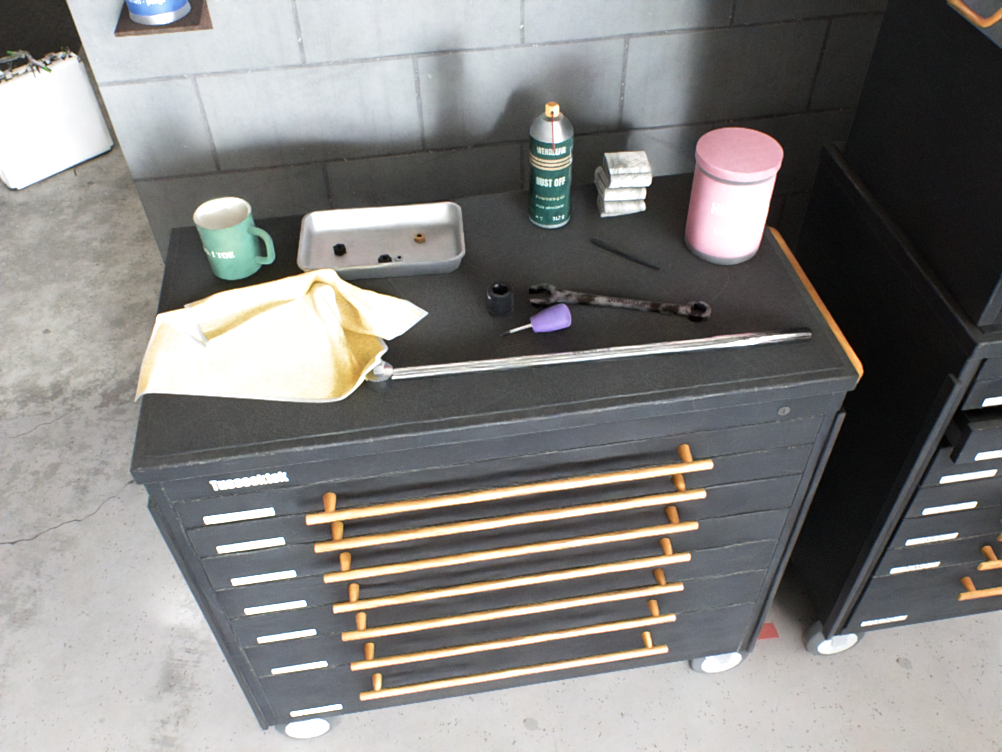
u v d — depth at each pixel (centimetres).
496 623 148.8
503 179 187.0
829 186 150.3
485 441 114.6
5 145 305.4
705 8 167.0
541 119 128.5
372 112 171.6
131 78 159.7
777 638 191.2
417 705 182.6
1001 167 108.6
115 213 307.0
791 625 193.3
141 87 161.2
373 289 130.0
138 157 170.8
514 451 117.0
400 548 128.9
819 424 123.1
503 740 177.2
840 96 185.3
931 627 192.2
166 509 115.1
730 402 116.0
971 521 149.0
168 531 117.7
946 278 122.4
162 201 178.3
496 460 117.8
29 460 230.5
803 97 184.1
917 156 125.6
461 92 171.5
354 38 160.8
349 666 151.6
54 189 318.2
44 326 266.9
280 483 114.3
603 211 139.8
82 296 276.3
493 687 166.7
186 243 138.7
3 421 240.2
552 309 120.5
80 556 209.6
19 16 418.1
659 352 117.7
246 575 127.7
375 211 138.4
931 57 119.6
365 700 161.5
